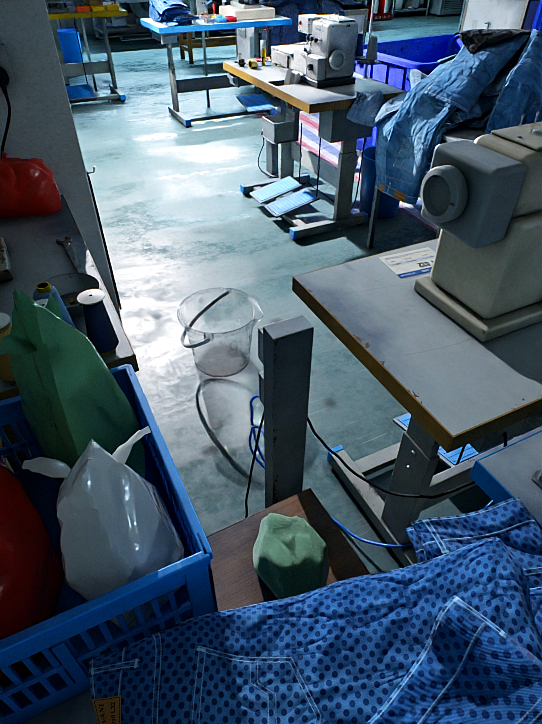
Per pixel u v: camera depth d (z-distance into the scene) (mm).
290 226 3059
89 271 1119
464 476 1335
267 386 1122
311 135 4373
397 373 929
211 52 7138
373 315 1067
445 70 2150
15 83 1236
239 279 2601
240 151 4060
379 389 1990
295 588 855
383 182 2483
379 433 1818
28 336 637
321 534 1012
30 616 643
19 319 640
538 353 974
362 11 5175
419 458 1205
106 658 543
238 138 4304
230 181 3587
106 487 576
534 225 877
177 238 2936
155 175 3665
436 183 865
